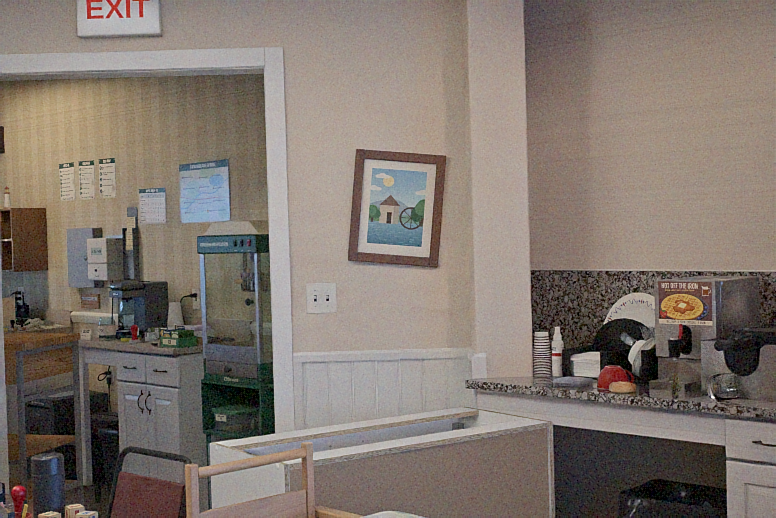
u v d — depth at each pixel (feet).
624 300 14.053
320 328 14.470
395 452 11.249
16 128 25.251
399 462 11.277
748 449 11.196
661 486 12.982
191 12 14.370
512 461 12.107
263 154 19.394
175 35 14.377
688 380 12.569
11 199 25.529
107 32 14.229
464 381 14.461
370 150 14.336
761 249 13.231
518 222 13.728
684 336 12.548
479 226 13.728
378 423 12.586
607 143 14.628
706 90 13.639
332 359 14.433
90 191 23.218
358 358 14.433
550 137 15.244
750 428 11.173
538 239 15.445
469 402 14.402
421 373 14.481
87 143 23.247
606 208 14.675
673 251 14.027
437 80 14.398
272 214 14.381
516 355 13.766
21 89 25.031
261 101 19.378
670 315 12.690
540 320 15.394
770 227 13.145
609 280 14.610
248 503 9.632
